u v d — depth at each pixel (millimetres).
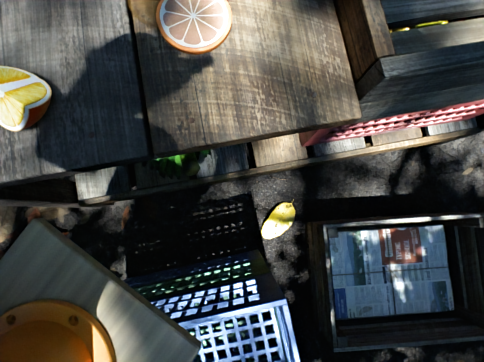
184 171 691
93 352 270
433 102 399
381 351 1070
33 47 333
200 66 331
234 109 325
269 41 334
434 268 1010
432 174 1141
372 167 1147
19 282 287
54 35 335
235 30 336
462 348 1070
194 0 331
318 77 329
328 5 339
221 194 1137
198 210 1130
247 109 325
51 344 242
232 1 340
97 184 853
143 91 331
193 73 330
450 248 1061
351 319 1084
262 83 328
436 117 774
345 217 1126
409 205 1130
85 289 286
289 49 333
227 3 330
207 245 1116
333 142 865
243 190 1138
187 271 956
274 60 331
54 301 279
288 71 330
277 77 329
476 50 278
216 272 862
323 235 887
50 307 275
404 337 882
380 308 994
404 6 367
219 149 864
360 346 848
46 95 299
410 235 1023
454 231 1036
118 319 283
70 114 324
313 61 331
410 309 993
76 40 334
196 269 956
